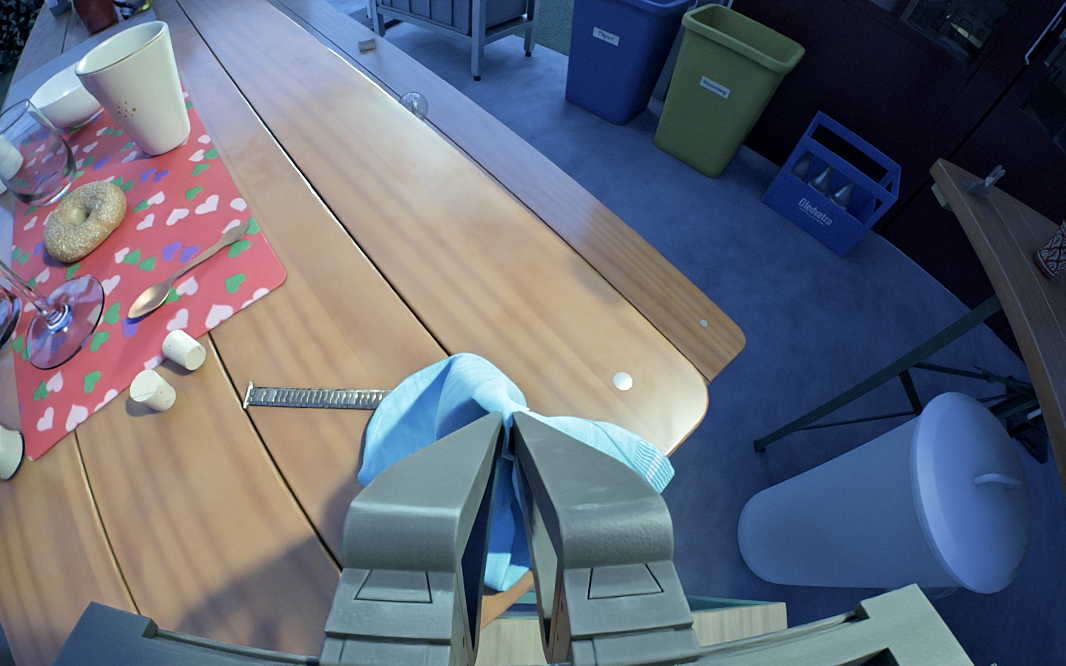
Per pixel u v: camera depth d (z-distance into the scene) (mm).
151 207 301
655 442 262
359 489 228
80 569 173
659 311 681
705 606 512
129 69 240
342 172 340
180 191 313
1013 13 728
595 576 66
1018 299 405
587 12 1354
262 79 405
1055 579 953
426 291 293
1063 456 316
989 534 423
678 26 1411
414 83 916
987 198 523
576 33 1451
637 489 77
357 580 63
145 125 293
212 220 301
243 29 471
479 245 317
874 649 51
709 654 57
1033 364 376
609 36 1385
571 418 212
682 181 1571
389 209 325
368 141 362
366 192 331
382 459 228
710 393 1157
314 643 186
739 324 1281
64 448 203
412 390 254
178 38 461
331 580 203
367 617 57
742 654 54
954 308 1504
